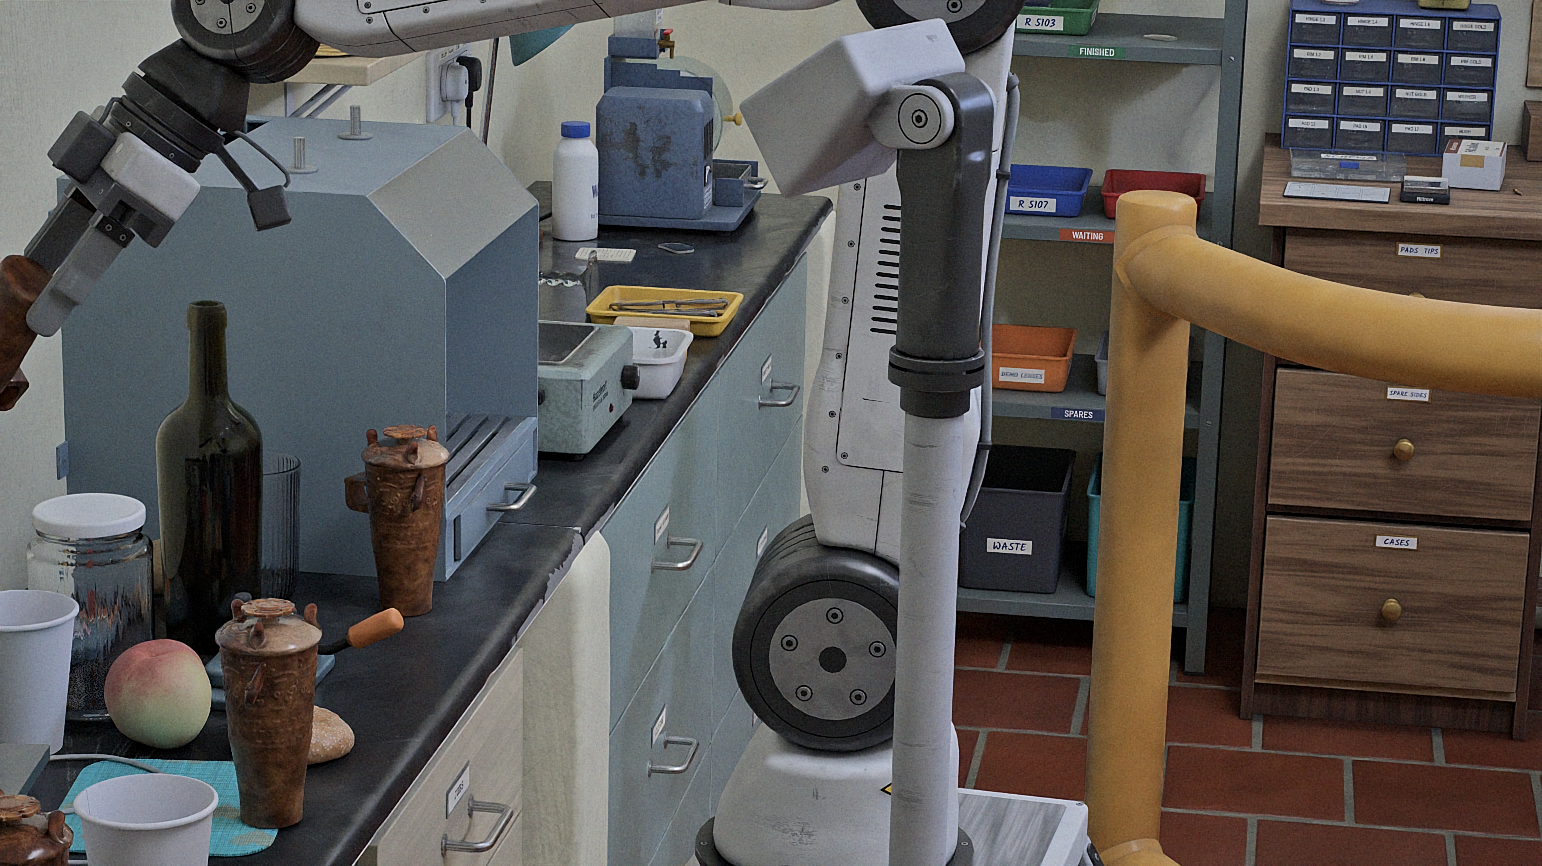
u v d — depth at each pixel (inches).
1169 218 126.64
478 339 125.12
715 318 147.84
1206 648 206.68
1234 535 213.51
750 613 79.95
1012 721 192.85
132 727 95.75
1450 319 114.64
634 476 128.54
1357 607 190.49
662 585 138.86
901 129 67.22
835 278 78.55
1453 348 114.31
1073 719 193.68
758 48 210.19
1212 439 197.56
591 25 196.01
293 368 111.76
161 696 95.33
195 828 80.69
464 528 114.76
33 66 108.67
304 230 110.43
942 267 67.77
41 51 109.28
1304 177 191.64
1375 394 187.11
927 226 67.76
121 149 78.36
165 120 78.56
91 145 78.67
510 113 176.77
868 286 78.45
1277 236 186.46
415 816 103.37
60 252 81.00
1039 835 88.98
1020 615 212.13
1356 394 187.28
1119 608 130.79
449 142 123.30
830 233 177.81
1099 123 207.99
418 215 124.23
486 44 170.42
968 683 199.13
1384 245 184.85
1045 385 201.29
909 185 67.79
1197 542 199.35
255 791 90.37
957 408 68.77
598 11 78.70
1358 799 182.13
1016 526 202.58
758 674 80.29
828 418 79.19
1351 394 187.33
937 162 67.28
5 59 106.24
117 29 116.28
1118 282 128.13
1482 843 176.31
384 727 98.98
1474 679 190.49
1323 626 191.10
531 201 123.39
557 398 127.15
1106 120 207.87
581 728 118.97
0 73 105.90
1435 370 114.84
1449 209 183.27
